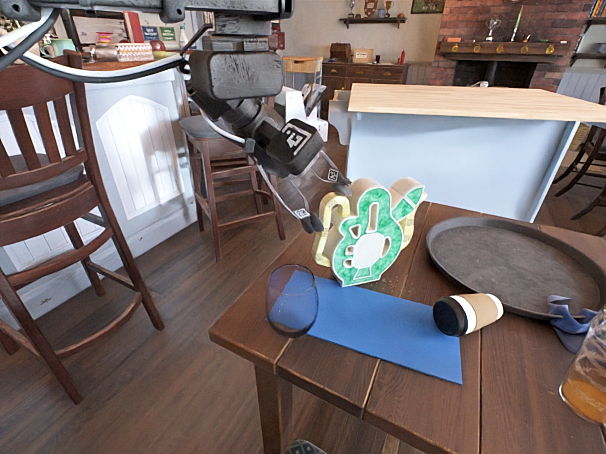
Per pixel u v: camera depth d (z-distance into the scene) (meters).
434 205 0.919
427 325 0.522
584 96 3.924
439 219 0.846
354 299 0.573
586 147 2.662
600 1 3.409
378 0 4.480
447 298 0.495
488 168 1.788
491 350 0.485
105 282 1.689
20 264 1.375
